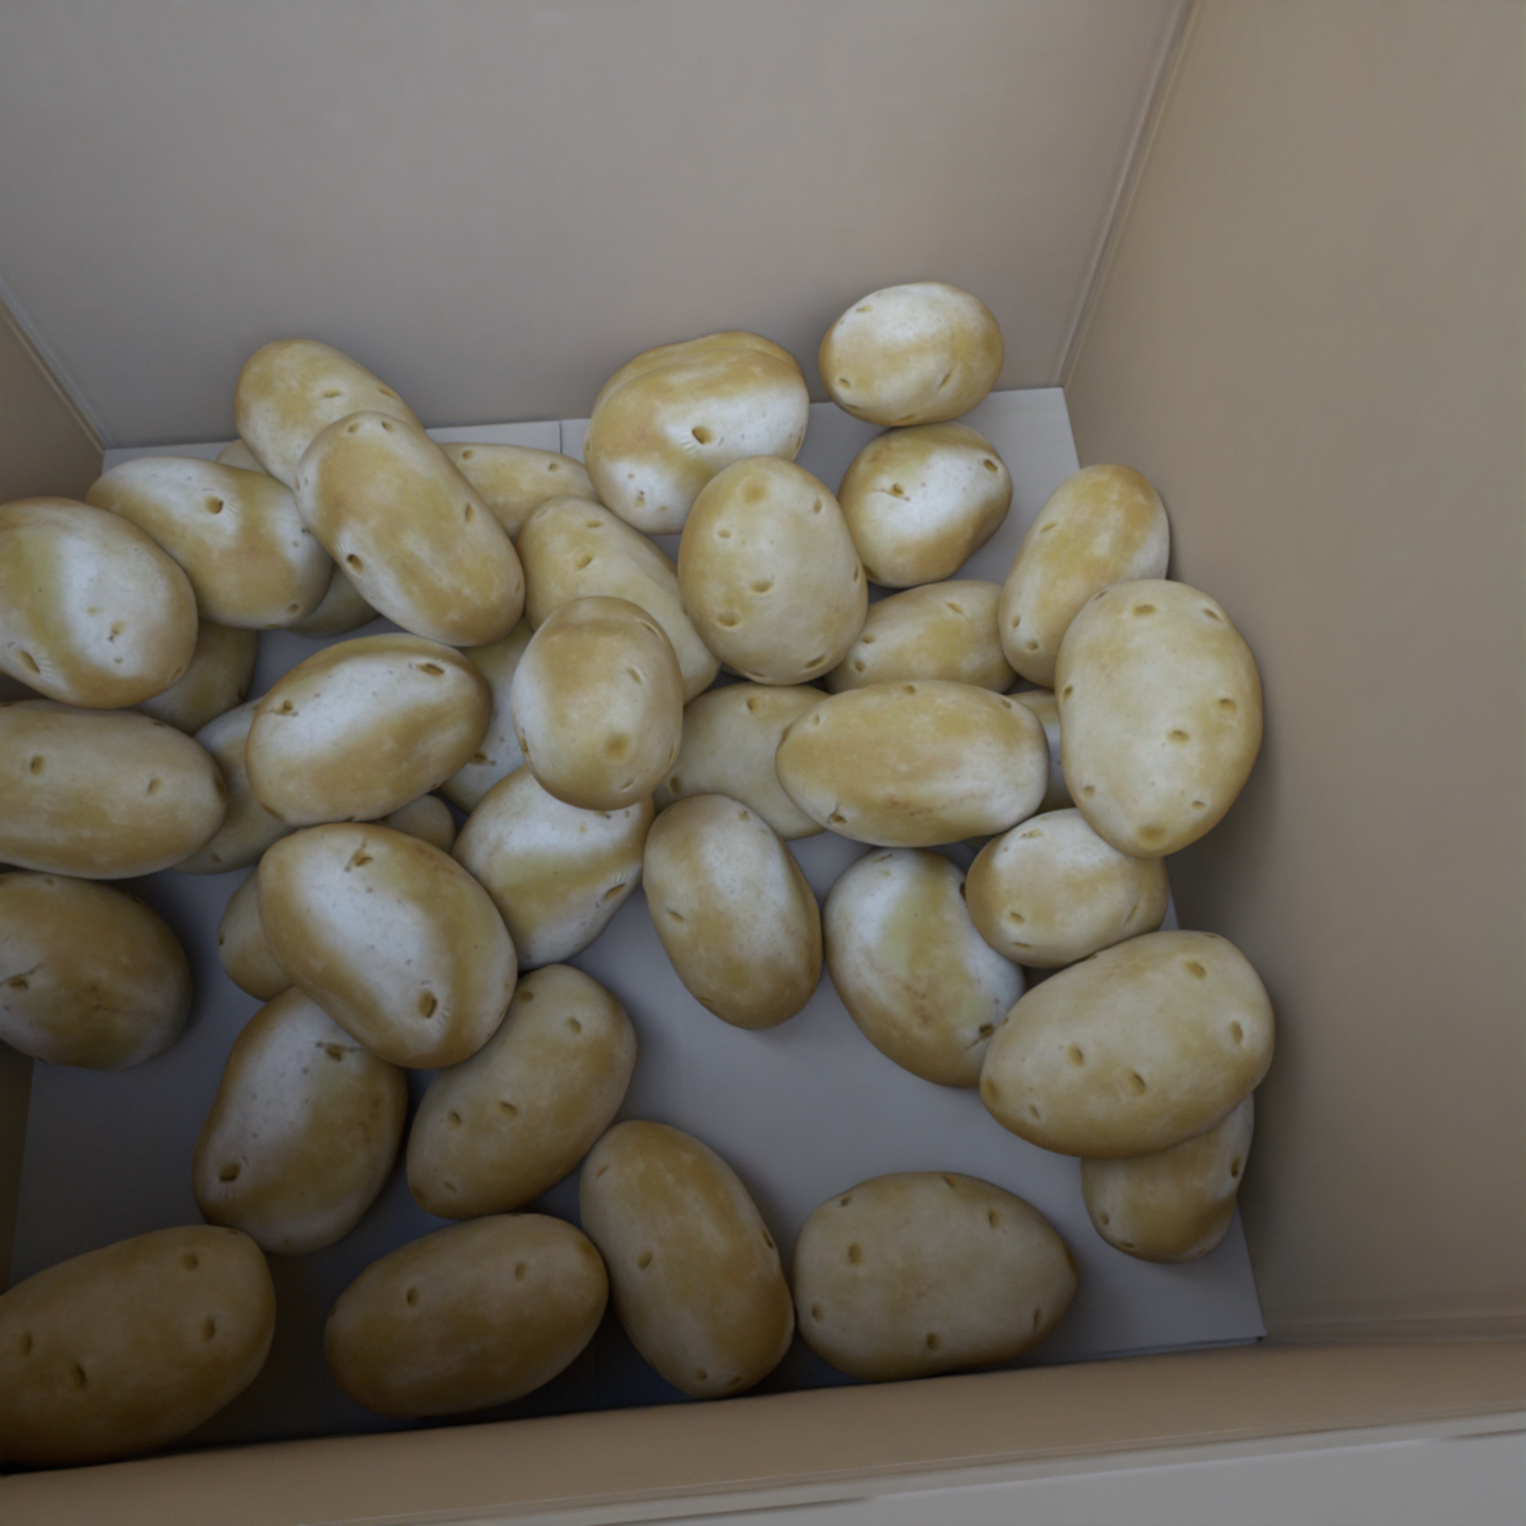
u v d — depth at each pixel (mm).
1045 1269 403
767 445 466
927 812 408
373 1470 228
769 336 539
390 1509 162
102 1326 362
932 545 490
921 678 462
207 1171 409
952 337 477
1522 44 264
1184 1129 374
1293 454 374
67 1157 454
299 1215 409
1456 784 306
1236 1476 151
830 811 415
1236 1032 375
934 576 501
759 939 418
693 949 421
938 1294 396
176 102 418
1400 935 336
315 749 394
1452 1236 322
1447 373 297
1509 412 276
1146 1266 446
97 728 409
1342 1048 372
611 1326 440
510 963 417
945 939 437
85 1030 418
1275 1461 152
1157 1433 165
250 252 476
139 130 426
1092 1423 183
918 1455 165
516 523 490
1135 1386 254
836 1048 472
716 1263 387
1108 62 436
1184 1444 158
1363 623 343
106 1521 180
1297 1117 404
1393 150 312
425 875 400
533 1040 417
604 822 429
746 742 455
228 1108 407
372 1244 445
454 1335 379
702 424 451
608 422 451
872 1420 231
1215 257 416
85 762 398
